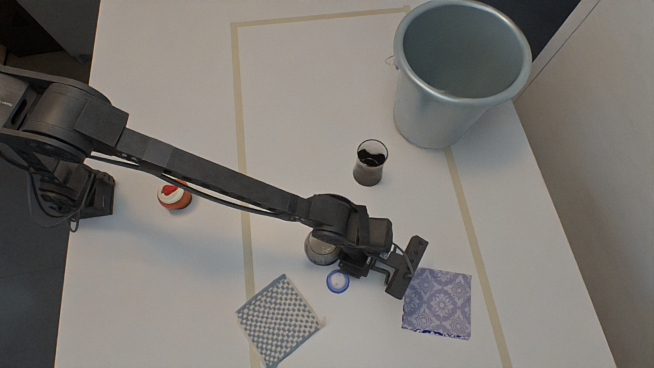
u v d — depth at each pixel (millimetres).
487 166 895
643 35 732
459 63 876
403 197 860
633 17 747
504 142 922
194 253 799
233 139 910
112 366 710
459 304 765
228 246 806
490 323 756
